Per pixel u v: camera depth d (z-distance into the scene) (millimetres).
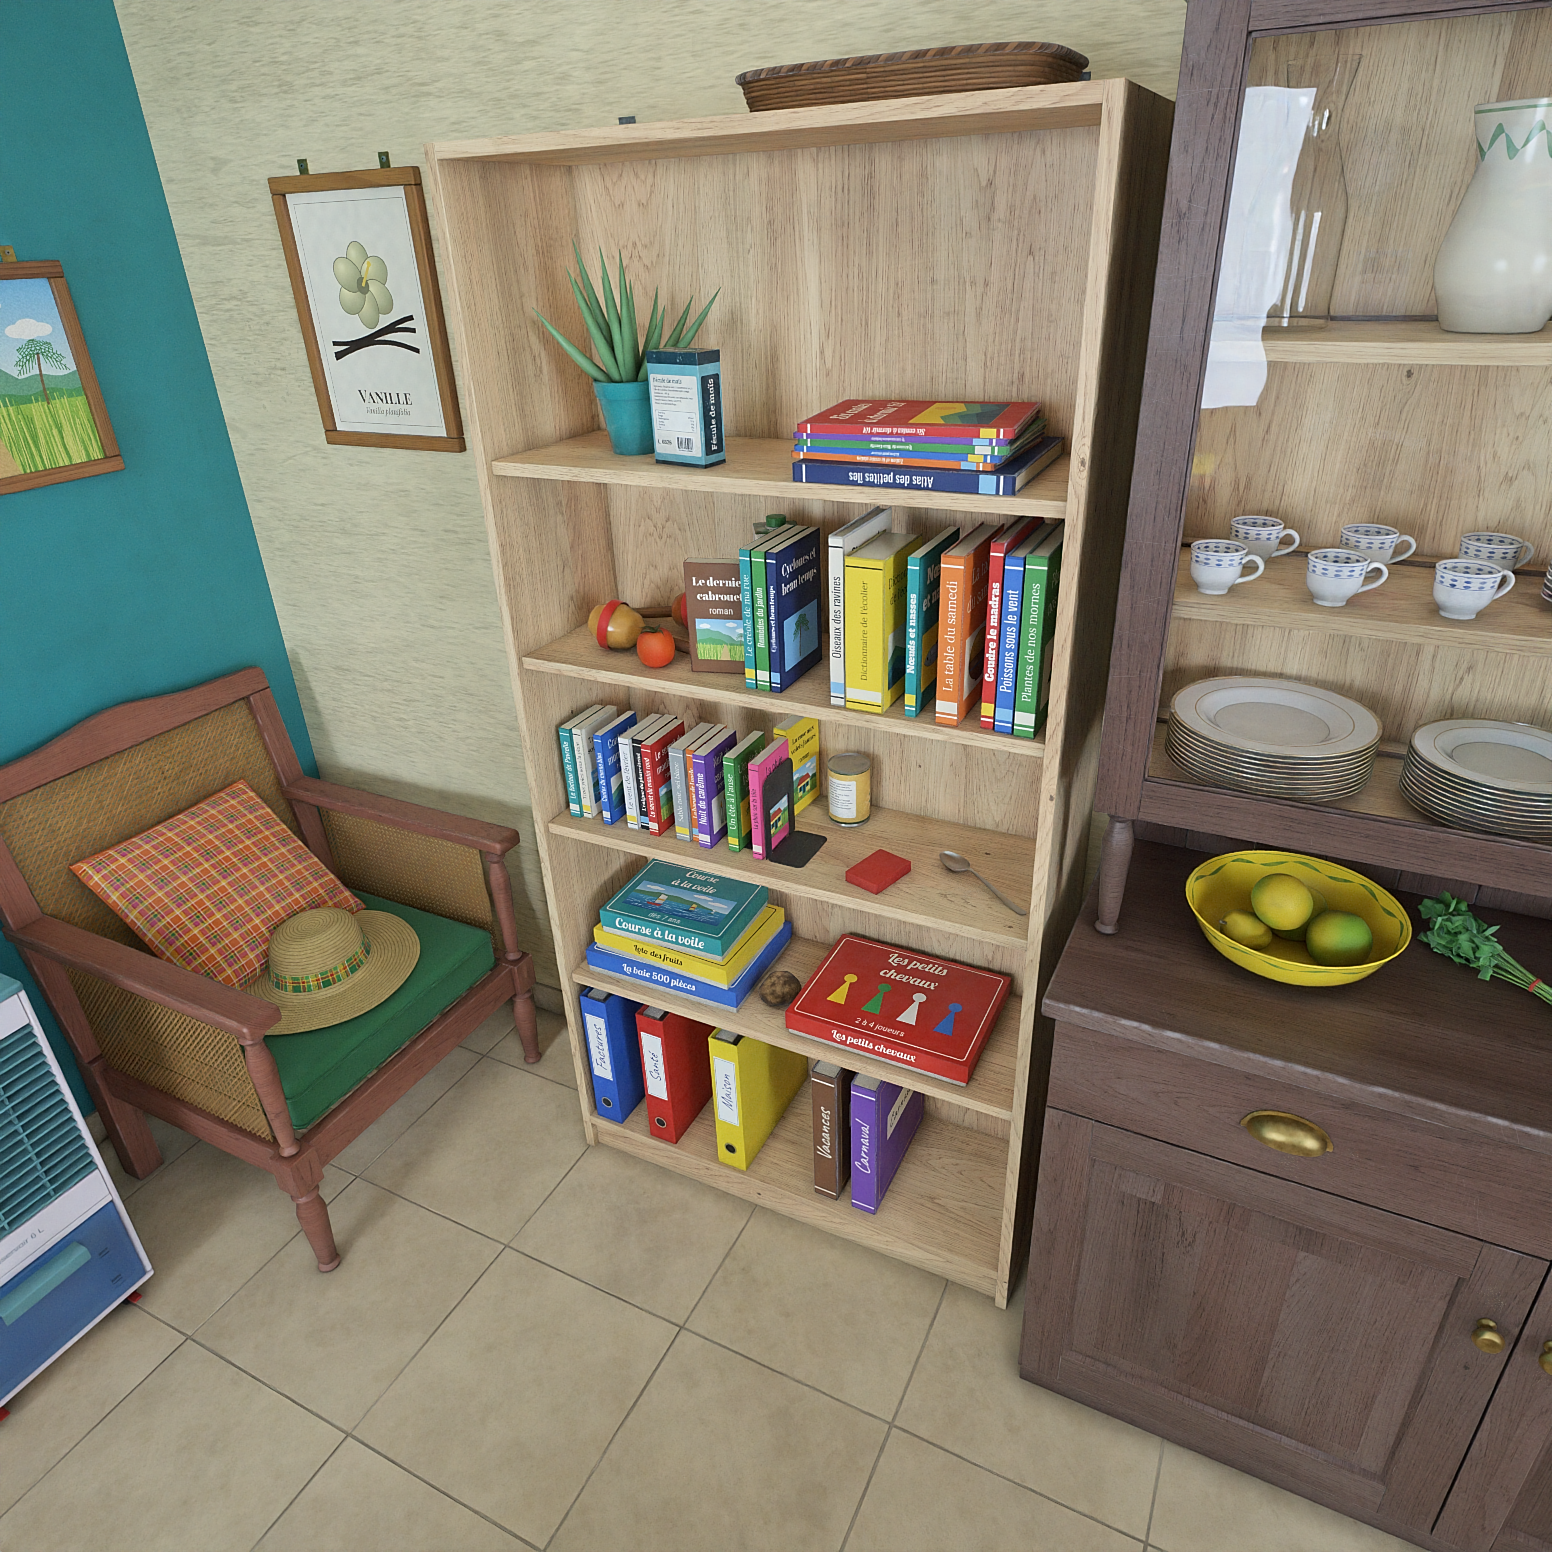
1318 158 1219
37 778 1984
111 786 2119
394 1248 2054
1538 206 990
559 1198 2146
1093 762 1658
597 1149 2257
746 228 1573
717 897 2018
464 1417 1754
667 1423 1733
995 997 1872
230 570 2363
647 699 2055
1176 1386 1580
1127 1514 1586
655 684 1653
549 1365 1829
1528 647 1084
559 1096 2401
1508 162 996
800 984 1947
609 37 1564
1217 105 982
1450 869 1180
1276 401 1342
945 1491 1624
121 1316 1945
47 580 2023
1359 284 1252
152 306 2107
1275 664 1480
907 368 1554
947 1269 1937
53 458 1984
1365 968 1273
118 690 2184
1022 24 1325
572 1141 2280
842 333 1575
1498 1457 1362
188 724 2253
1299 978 1299
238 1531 1611
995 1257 1884
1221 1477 1627
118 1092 2106
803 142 1390
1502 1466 1365
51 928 1965
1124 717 1276
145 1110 2082
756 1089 2049
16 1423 1773
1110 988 1363
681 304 1672
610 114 1613
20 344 1901
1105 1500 1604
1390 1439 1440
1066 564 1267
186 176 2045
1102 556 1400
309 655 2500
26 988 2125
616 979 2038
